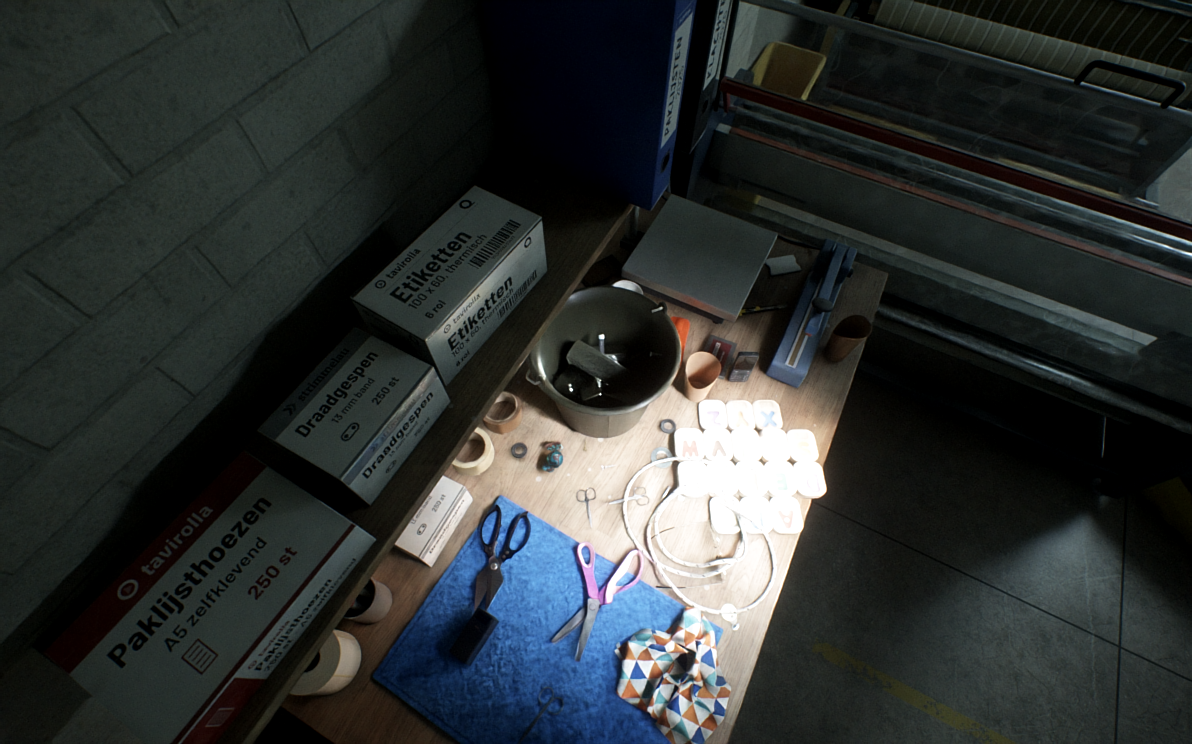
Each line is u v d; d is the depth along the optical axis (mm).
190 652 519
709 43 812
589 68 751
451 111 812
